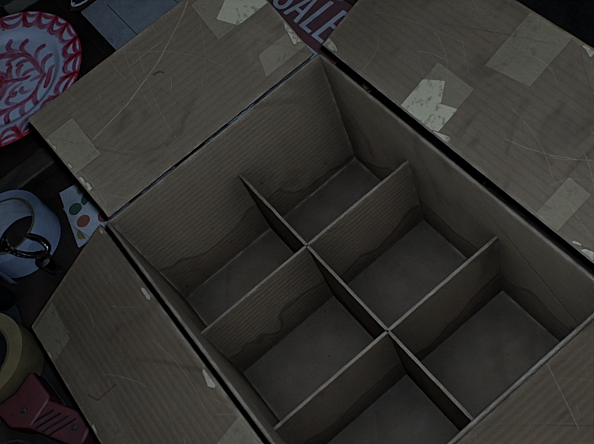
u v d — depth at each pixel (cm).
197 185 80.2
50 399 87.3
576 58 64.7
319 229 91.8
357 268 86.3
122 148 76.8
